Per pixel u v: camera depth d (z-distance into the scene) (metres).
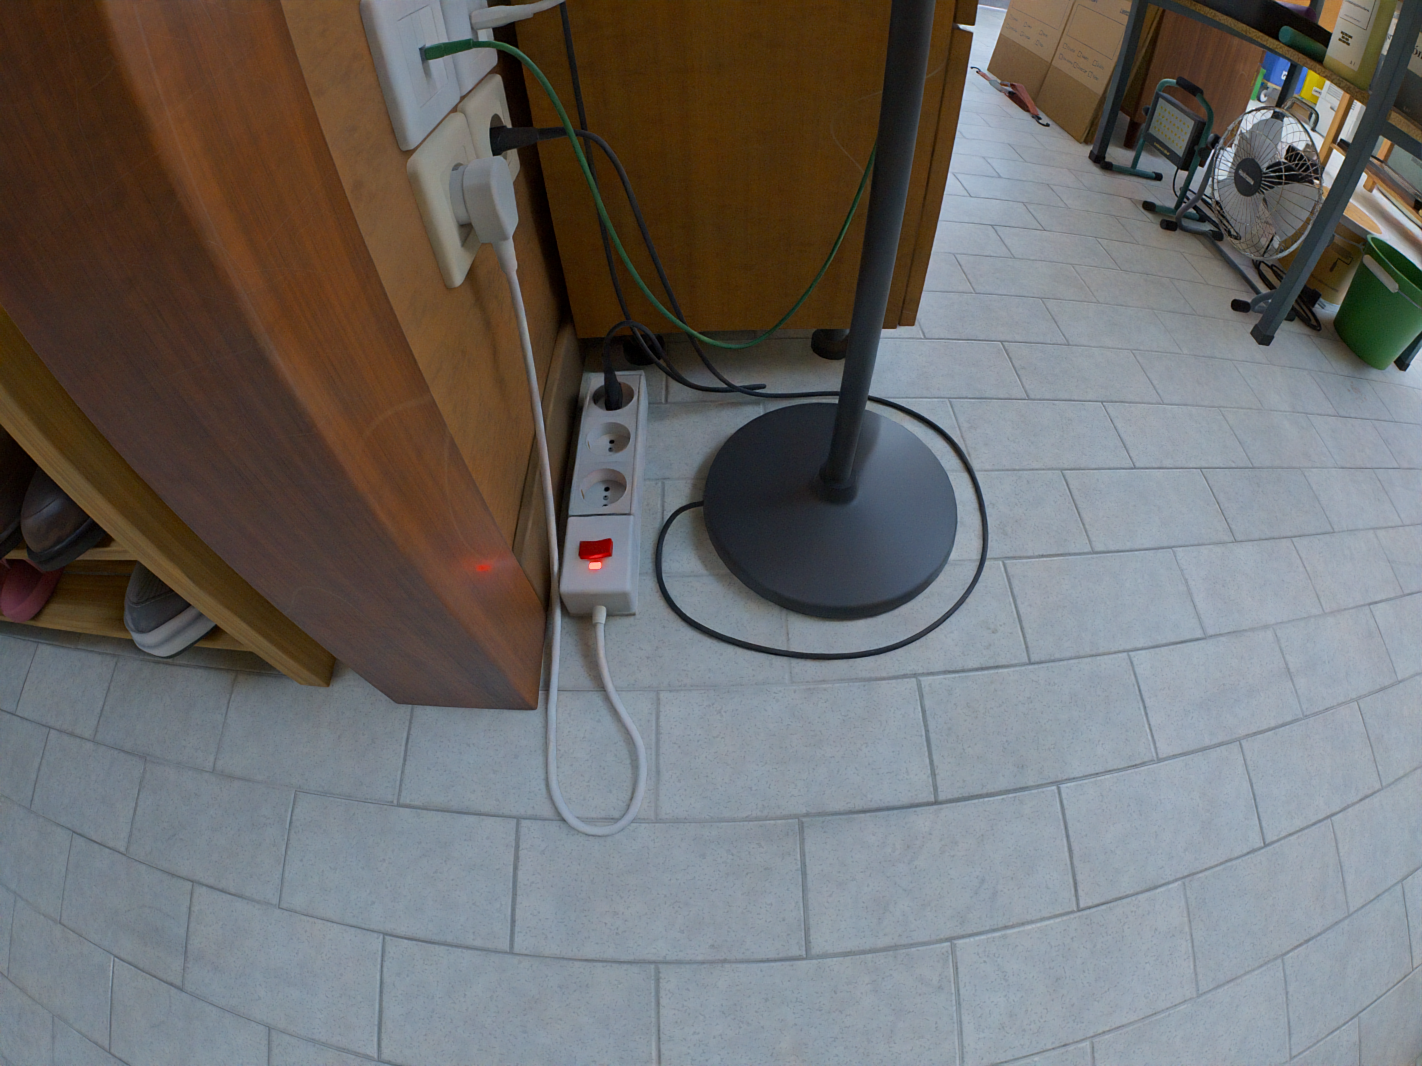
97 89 0.082
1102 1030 0.283
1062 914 0.339
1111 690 0.435
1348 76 0.406
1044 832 0.376
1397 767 0.341
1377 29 0.325
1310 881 0.308
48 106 0.079
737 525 0.516
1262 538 0.509
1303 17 0.478
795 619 0.488
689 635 0.483
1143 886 0.340
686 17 0.357
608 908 0.364
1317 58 0.480
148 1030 0.258
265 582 0.285
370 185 0.233
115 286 0.131
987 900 0.353
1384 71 0.328
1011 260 0.795
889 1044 0.301
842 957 0.340
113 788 0.382
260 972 0.312
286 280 0.169
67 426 0.208
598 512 0.503
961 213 0.876
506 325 0.439
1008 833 0.379
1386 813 0.319
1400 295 0.576
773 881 0.373
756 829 0.395
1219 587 0.480
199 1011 0.282
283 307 0.169
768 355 0.671
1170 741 0.403
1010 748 0.416
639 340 0.581
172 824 0.372
